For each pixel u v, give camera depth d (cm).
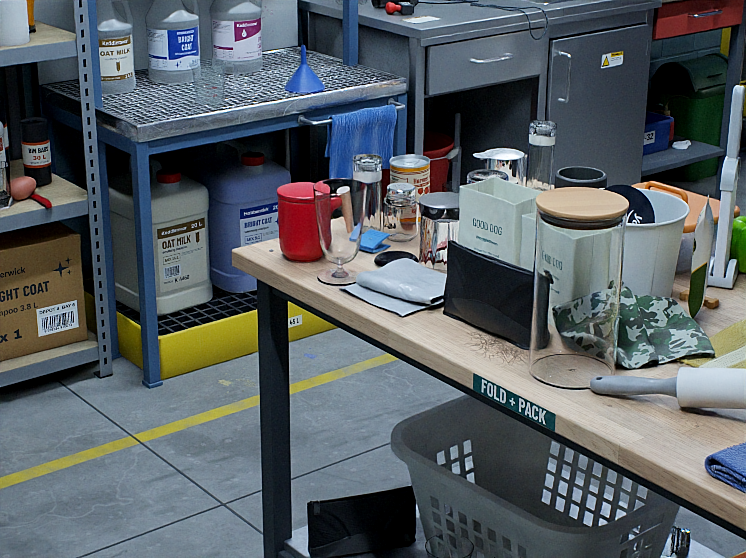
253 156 412.8
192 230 402.2
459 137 470.8
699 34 583.6
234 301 414.7
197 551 312.0
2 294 375.1
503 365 198.1
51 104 399.5
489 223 222.7
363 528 254.3
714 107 560.5
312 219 232.3
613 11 456.8
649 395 189.4
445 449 259.4
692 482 168.2
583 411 184.9
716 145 570.1
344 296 221.9
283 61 433.9
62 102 393.5
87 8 359.3
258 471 345.5
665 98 562.7
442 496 241.2
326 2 448.6
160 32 399.9
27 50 352.8
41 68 401.4
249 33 414.3
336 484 339.7
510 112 465.9
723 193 220.5
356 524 253.7
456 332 208.9
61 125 415.9
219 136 379.4
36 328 384.1
